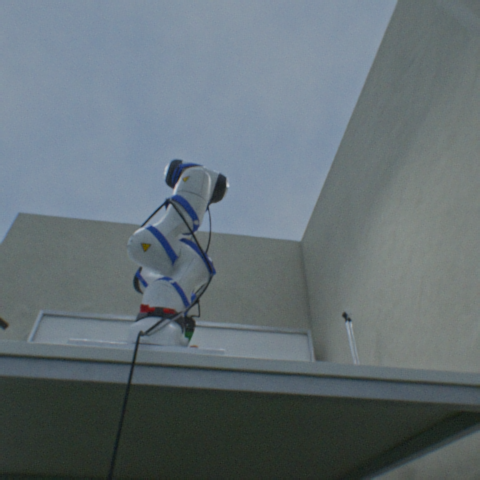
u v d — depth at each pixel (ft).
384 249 5.281
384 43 5.968
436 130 4.338
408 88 5.072
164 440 3.660
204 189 3.681
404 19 5.386
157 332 2.534
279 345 7.098
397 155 5.184
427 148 4.482
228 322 7.962
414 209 4.627
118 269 8.491
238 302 8.323
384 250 5.278
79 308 7.729
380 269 5.338
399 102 5.282
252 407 2.860
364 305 5.728
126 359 2.277
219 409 2.912
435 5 4.626
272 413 2.960
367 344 5.502
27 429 3.460
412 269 4.537
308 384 2.337
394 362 4.727
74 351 2.272
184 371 2.302
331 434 3.379
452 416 2.926
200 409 2.921
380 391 2.361
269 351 6.985
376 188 5.725
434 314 4.035
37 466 4.772
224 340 7.029
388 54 5.785
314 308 8.118
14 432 3.549
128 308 7.875
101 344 2.361
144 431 3.430
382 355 5.040
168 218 3.460
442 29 4.425
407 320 4.533
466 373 2.476
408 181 4.831
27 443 3.865
